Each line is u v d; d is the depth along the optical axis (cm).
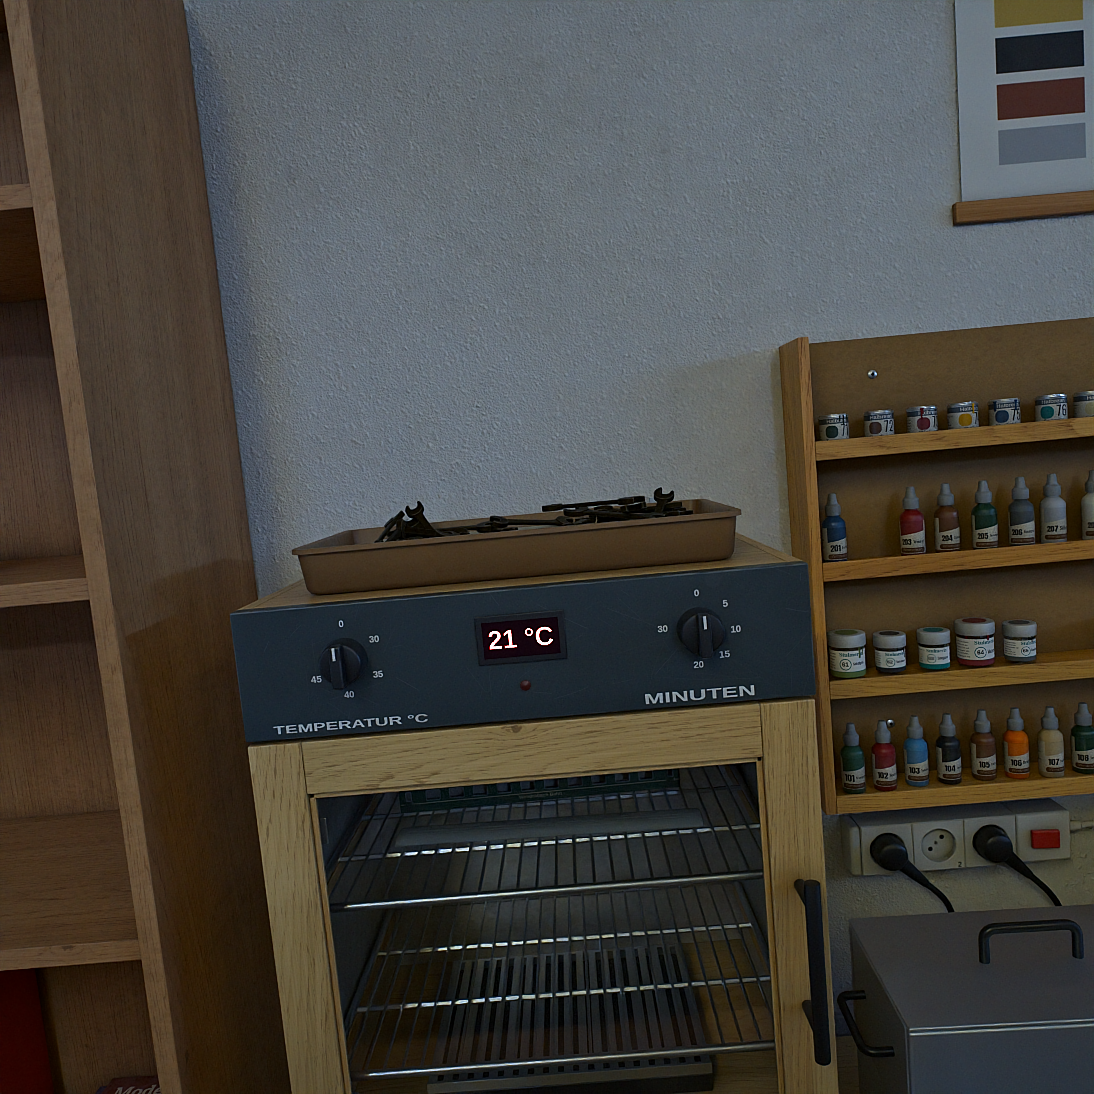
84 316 69.3
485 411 100.9
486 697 68.2
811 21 96.1
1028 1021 70.3
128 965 105.8
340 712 68.5
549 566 72.2
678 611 67.4
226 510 94.9
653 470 101.3
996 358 98.8
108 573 69.6
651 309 99.5
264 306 100.0
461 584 72.3
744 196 98.1
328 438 101.4
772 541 102.0
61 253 67.0
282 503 102.3
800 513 96.5
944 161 97.4
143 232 80.9
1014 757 98.7
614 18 96.4
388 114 97.7
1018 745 98.4
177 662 80.1
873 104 96.9
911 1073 71.2
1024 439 92.5
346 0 96.6
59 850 93.1
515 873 104.9
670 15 96.3
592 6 96.3
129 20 81.9
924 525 96.6
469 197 98.5
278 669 68.2
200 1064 77.7
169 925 74.3
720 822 103.9
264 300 100.0
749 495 101.5
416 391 100.8
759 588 67.1
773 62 96.6
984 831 100.1
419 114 97.7
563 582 68.1
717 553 71.9
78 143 70.7
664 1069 80.8
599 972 98.0
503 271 99.3
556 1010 90.3
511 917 98.7
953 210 97.4
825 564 94.1
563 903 105.2
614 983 95.7
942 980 76.5
